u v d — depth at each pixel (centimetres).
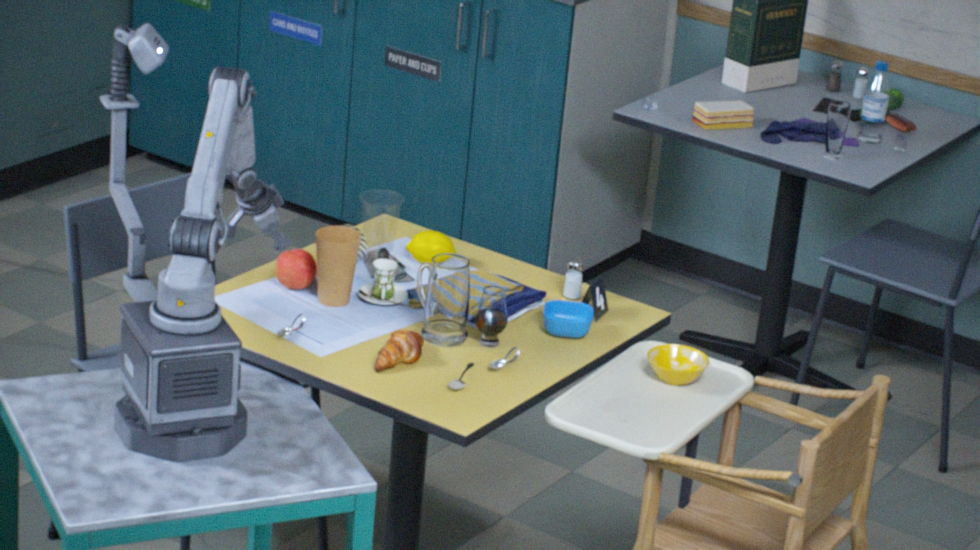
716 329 623.4
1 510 400.5
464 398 397.7
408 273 449.1
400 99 630.1
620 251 659.9
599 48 607.8
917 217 609.9
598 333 430.8
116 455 372.7
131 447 374.4
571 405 398.7
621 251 660.5
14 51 646.2
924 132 571.8
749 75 586.3
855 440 393.4
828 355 614.3
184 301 368.8
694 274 657.1
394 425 439.2
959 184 600.1
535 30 597.4
